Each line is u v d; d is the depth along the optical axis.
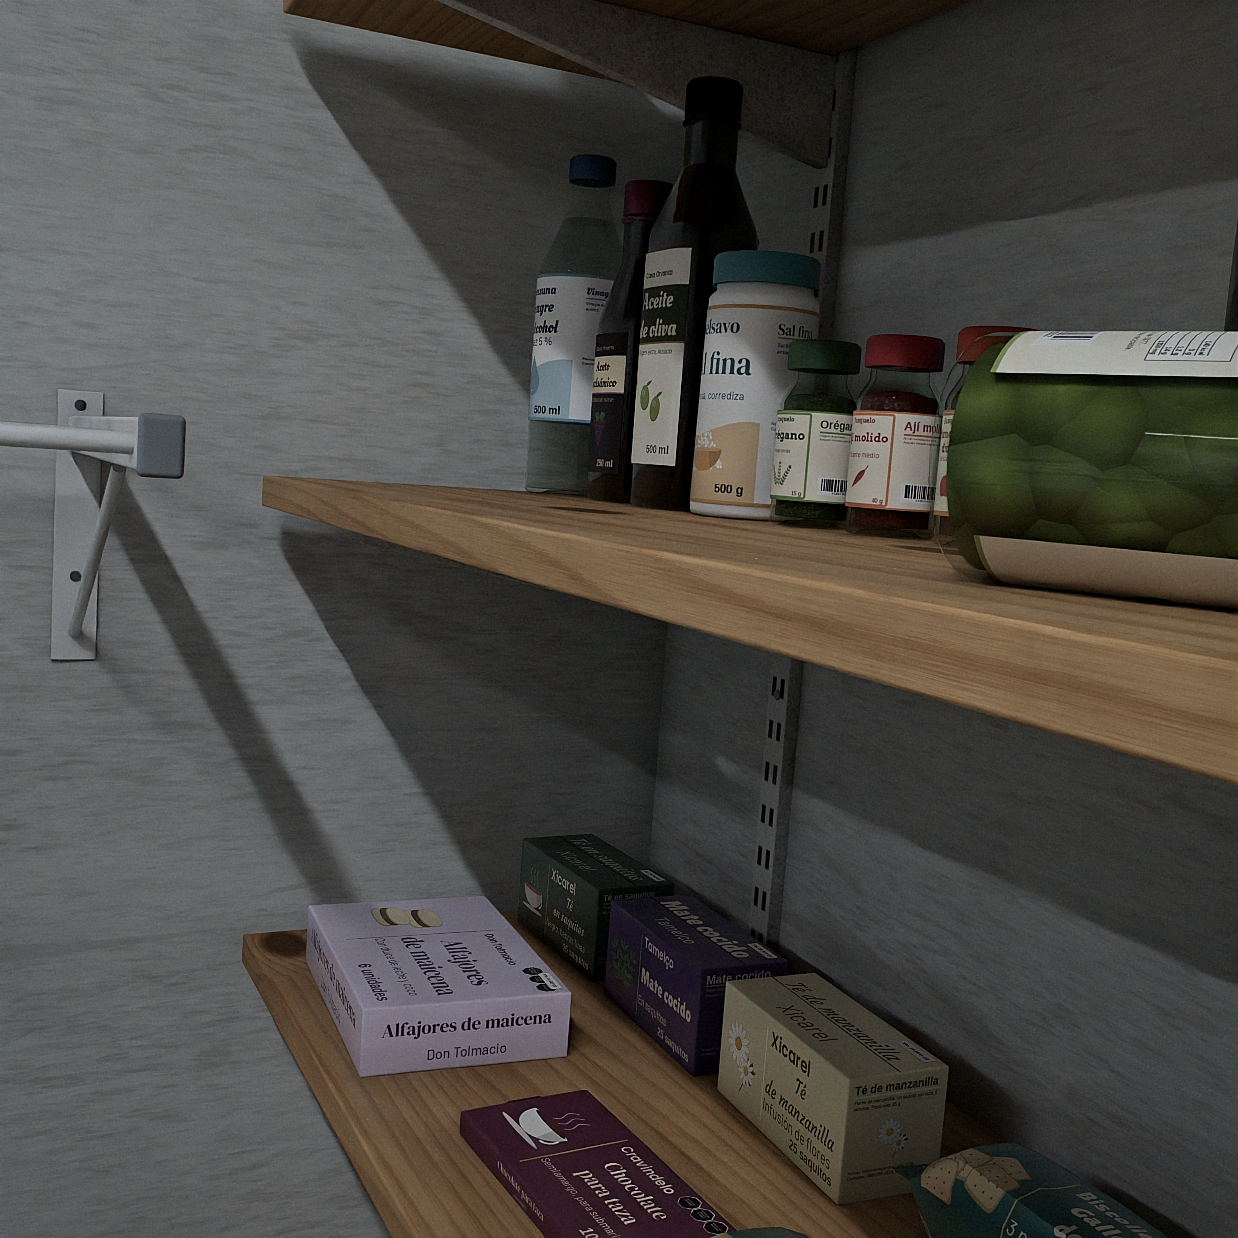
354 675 1.079
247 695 1.045
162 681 1.017
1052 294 0.785
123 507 0.989
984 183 0.838
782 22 0.897
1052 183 0.787
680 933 0.895
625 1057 0.862
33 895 0.997
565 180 1.101
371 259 1.043
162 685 1.017
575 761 1.173
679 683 1.174
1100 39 0.755
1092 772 0.752
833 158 0.962
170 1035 1.054
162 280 0.980
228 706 1.040
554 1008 0.848
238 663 1.039
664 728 1.197
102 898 1.019
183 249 0.984
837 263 0.973
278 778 1.064
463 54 1.052
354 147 1.026
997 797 0.819
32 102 0.930
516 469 1.115
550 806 1.169
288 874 1.078
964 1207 0.634
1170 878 0.704
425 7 0.919
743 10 0.879
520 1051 0.843
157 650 1.012
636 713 1.193
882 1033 0.756
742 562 0.417
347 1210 1.137
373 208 1.038
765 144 0.953
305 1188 1.118
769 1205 0.700
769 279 0.769
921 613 0.322
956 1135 0.790
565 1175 0.687
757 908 1.035
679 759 1.172
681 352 0.843
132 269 0.971
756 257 0.769
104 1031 1.032
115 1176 1.050
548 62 1.027
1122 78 0.741
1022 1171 0.636
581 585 0.493
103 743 1.005
